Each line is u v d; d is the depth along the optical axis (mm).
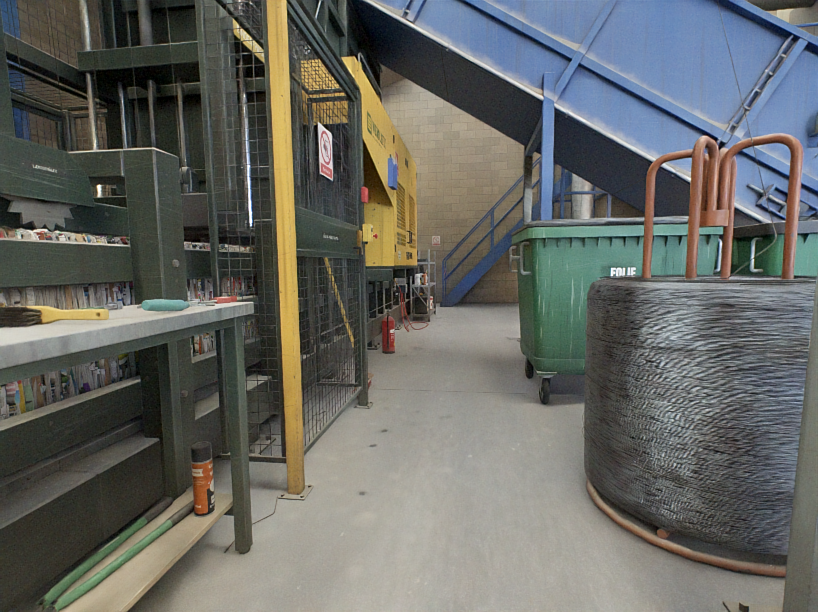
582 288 2933
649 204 1869
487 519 1737
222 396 1951
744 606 1254
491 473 2117
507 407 3085
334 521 1736
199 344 2174
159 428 1685
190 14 3107
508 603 1309
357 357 2977
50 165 1439
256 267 2574
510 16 4003
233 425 1498
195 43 2609
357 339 3018
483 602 1314
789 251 1543
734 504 1394
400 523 1717
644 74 3937
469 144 10955
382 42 4897
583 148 4517
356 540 1615
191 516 1437
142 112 3235
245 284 2615
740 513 1391
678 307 1430
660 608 1287
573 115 3982
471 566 1469
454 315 8699
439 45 4133
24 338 773
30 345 758
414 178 6003
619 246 2863
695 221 1549
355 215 2932
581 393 3398
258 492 1967
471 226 11151
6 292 1283
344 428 2724
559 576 1419
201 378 2058
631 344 1564
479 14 4089
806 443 1110
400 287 6718
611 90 3990
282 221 1809
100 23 3075
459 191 11107
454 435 2591
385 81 10865
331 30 3960
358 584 1393
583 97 4030
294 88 2920
